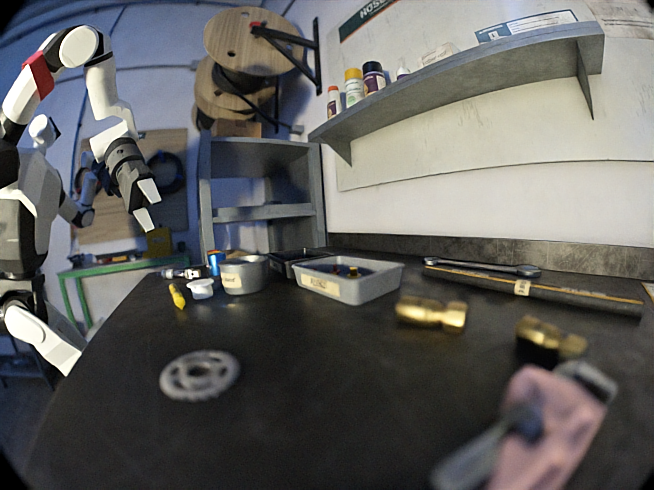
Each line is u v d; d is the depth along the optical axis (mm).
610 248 200
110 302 1195
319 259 439
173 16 1098
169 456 62
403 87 397
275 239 1463
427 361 158
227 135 763
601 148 188
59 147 771
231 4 1377
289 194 1206
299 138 1111
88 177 519
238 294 361
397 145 609
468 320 212
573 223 278
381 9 508
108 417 68
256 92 1146
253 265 365
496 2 230
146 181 313
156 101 1288
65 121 750
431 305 209
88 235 1060
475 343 167
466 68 290
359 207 806
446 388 122
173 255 1297
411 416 104
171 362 151
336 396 131
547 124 274
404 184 631
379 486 60
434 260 480
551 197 312
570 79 192
